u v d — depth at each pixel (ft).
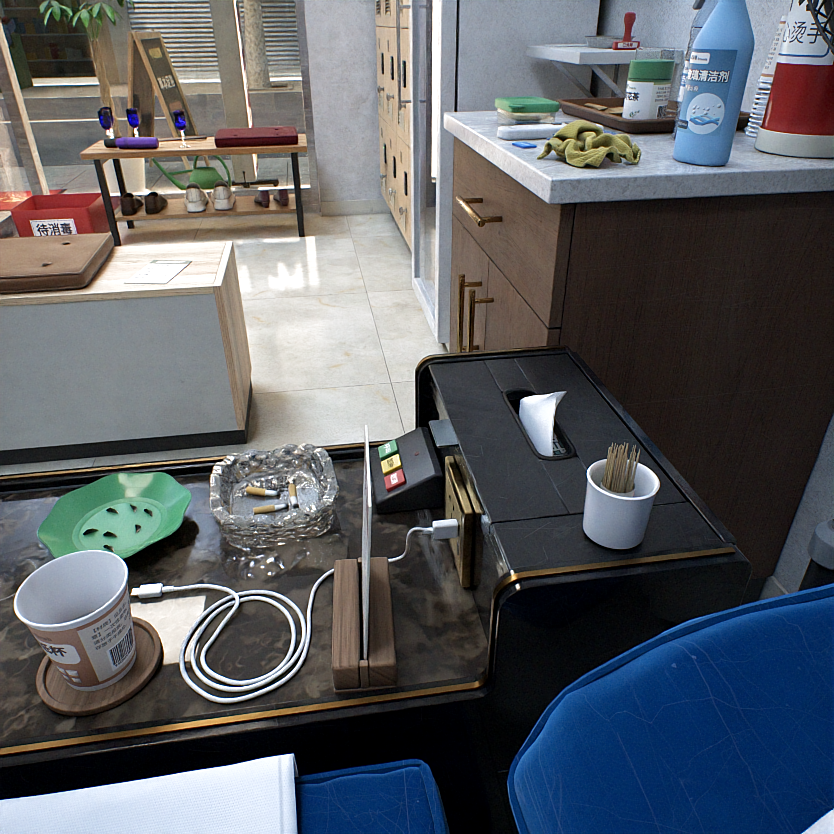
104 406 5.358
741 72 2.529
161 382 5.328
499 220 3.447
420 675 1.710
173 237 11.265
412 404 6.333
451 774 1.757
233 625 1.857
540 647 1.546
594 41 4.834
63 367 5.140
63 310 4.917
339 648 1.648
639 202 2.672
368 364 7.072
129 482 2.342
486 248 3.817
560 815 1.129
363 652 1.690
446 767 1.737
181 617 1.883
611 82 4.659
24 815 1.255
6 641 1.815
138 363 5.217
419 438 2.414
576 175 2.585
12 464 5.526
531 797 1.196
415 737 1.650
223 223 12.011
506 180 3.321
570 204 2.637
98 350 5.114
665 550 1.531
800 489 3.650
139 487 2.335
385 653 1.634
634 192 2.613
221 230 11.614
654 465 1.832
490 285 3.800
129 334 5.087
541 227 2.876
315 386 6.659
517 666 1.569
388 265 9.895
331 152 11.872
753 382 3.224
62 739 1.524
